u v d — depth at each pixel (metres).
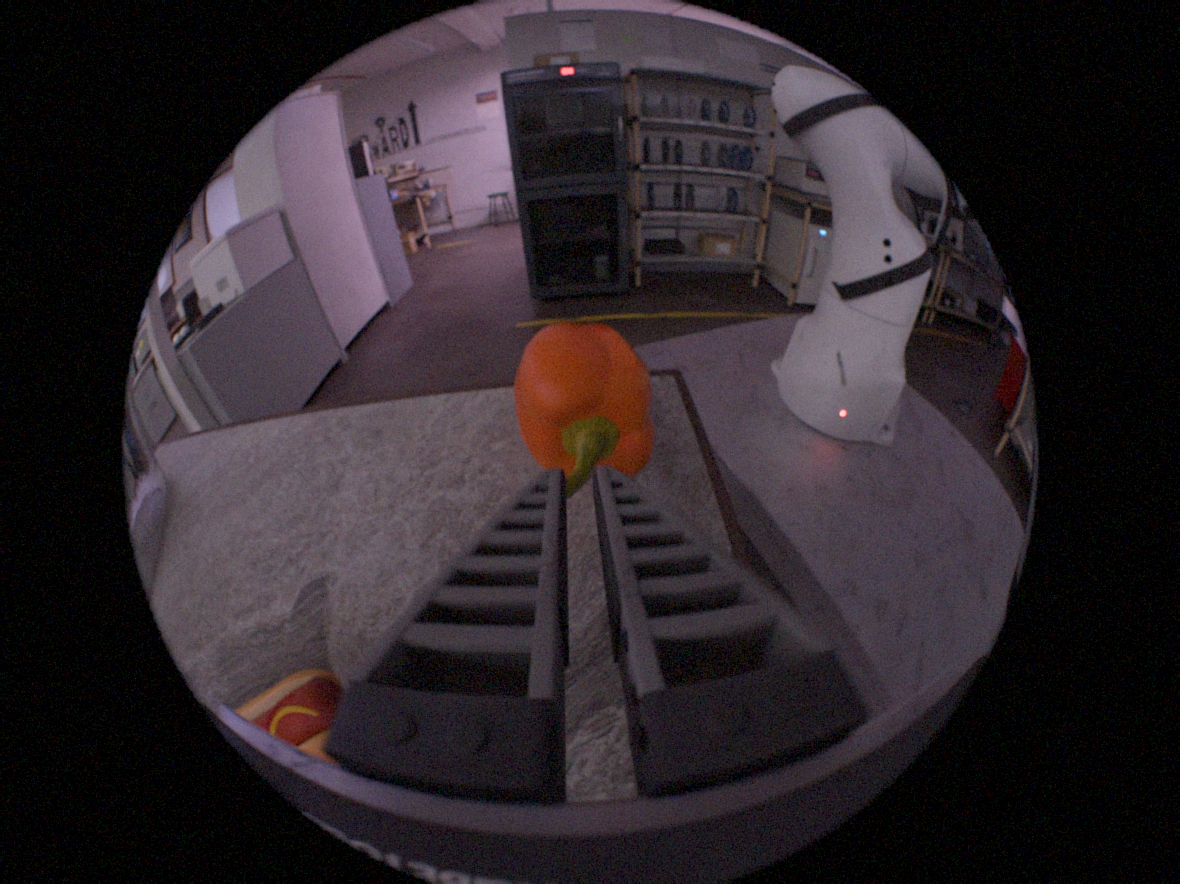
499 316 2.065
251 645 0.128
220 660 0.115
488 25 1.817
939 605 0.190
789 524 0.274
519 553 0.073
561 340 0.162
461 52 2.545
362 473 0.216
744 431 0.355
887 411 0.301
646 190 2.034
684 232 2.249
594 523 0.180
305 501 0.201
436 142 3.587
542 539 0.072
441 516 0.189
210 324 0.876
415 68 2.600
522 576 0.064
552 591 0.057
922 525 0.248
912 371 1.484
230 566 0.163
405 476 0.211
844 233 0.234
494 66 2.822
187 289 2.040
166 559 0.158
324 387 1.728
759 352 0.460
